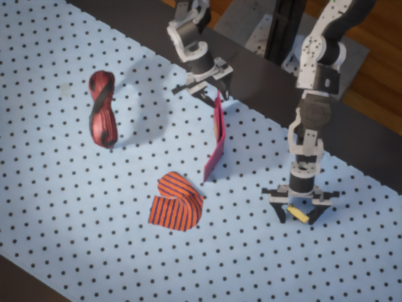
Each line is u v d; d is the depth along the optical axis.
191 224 1.560
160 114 1.644
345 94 2.535
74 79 1.669
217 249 1.546
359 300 1.515
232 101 1.656
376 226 1.566
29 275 1.524
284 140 1.627
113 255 1.539
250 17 2.099
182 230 1.556
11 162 1.603
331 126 1.640
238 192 1.587
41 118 1.638
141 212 1.570
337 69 1.456
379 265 1.539
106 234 1.554
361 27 2.620
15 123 1.633
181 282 1.522
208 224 1.563
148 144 1.620
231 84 1.671
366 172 1.606
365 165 1.611
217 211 1.573
